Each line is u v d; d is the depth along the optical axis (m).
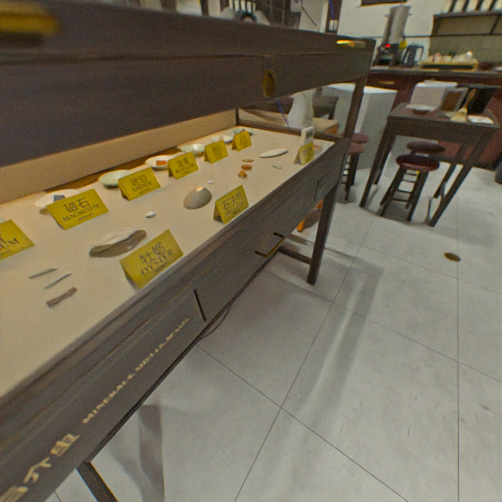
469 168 1.467
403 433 0.826
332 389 0.934
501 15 2.233
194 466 0.760
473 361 1.018
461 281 1.373
